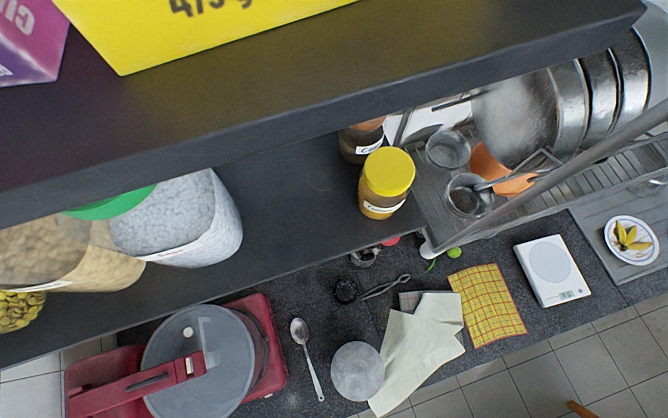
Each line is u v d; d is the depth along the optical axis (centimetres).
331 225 43.1
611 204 112.7
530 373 168.7
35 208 11.4
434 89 12.9
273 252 41.9
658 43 32.0
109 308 39.7
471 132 69.3
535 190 30.1
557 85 29.5
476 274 105.0
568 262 102.5
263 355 82.0
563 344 173.3
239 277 40.8
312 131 12.8
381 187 33.9
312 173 45.9
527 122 35.1
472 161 62.7
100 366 68.7
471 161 62.9
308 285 104.8
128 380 65.0
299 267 41.2
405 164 34.8
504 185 58.8
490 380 167.9
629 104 31.2
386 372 94.3
